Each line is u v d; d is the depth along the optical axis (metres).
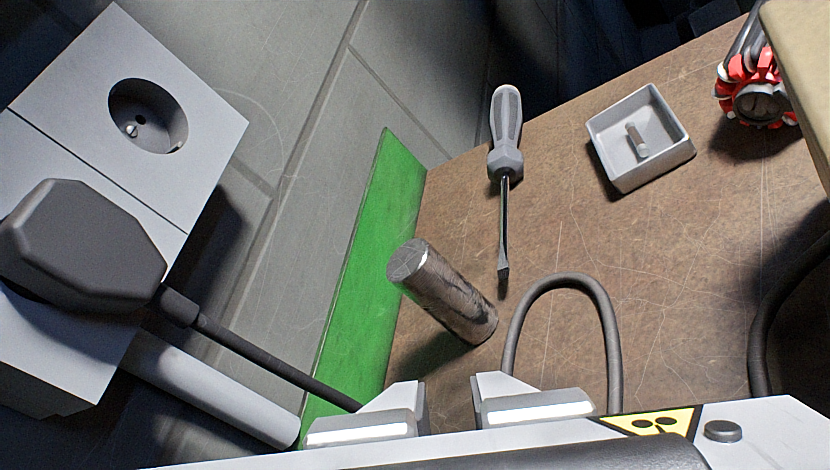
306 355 0.366
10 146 0.219
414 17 0.646
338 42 0.509
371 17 0.569
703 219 0.312
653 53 1.903
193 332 0.309
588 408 0.124
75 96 0.246
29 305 0.207
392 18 0.604
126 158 0.256
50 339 0.209
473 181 0.477
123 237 0.215
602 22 1.542
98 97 0.254
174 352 0.276
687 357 0.272
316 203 0.419
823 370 0.233
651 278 0.310
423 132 0.578
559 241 0.372
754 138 0.322
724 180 0.318
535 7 1.060
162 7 0.364
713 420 0.105
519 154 0.429
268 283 0.360
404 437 0.125
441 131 0.609
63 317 0.215
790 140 0.306
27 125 0.227
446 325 0.352
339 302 0.388
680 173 0.341
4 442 0.230
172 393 0.278
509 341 0.339
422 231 0.481
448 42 0.698
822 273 0.255
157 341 0.272
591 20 1.433
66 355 0.211
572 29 1.238
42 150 0.228
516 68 0.866
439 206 0.487
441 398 0.356
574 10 1.315
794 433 0.100
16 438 0.233
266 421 0.304
